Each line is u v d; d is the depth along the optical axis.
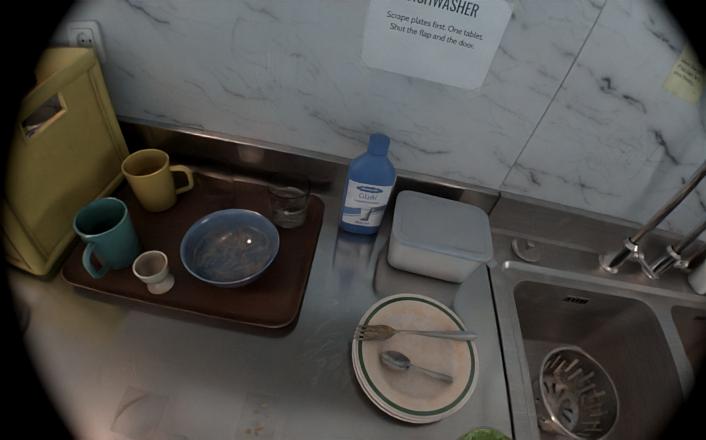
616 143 0.561
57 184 0.455
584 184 0.638
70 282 0.441
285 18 0.470
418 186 0.659
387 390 0.429
